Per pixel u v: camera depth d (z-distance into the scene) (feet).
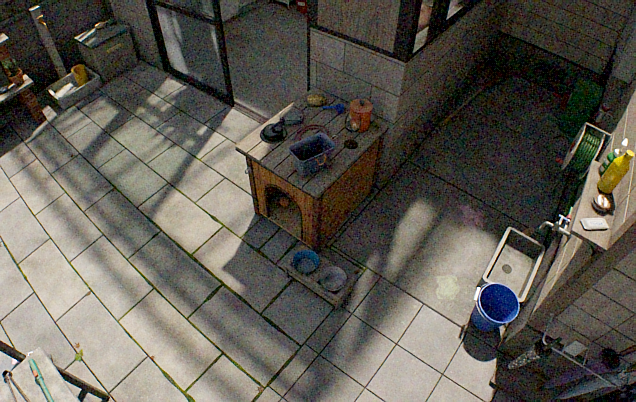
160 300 7.208
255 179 7.605
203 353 6.556
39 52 11.296
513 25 11.396
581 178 6.907
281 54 12.894
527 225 8.305
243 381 6.252
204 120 10.666
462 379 6.191
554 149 9.958
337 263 7.775
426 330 6.821
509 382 6.079
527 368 6.171
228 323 6.947
